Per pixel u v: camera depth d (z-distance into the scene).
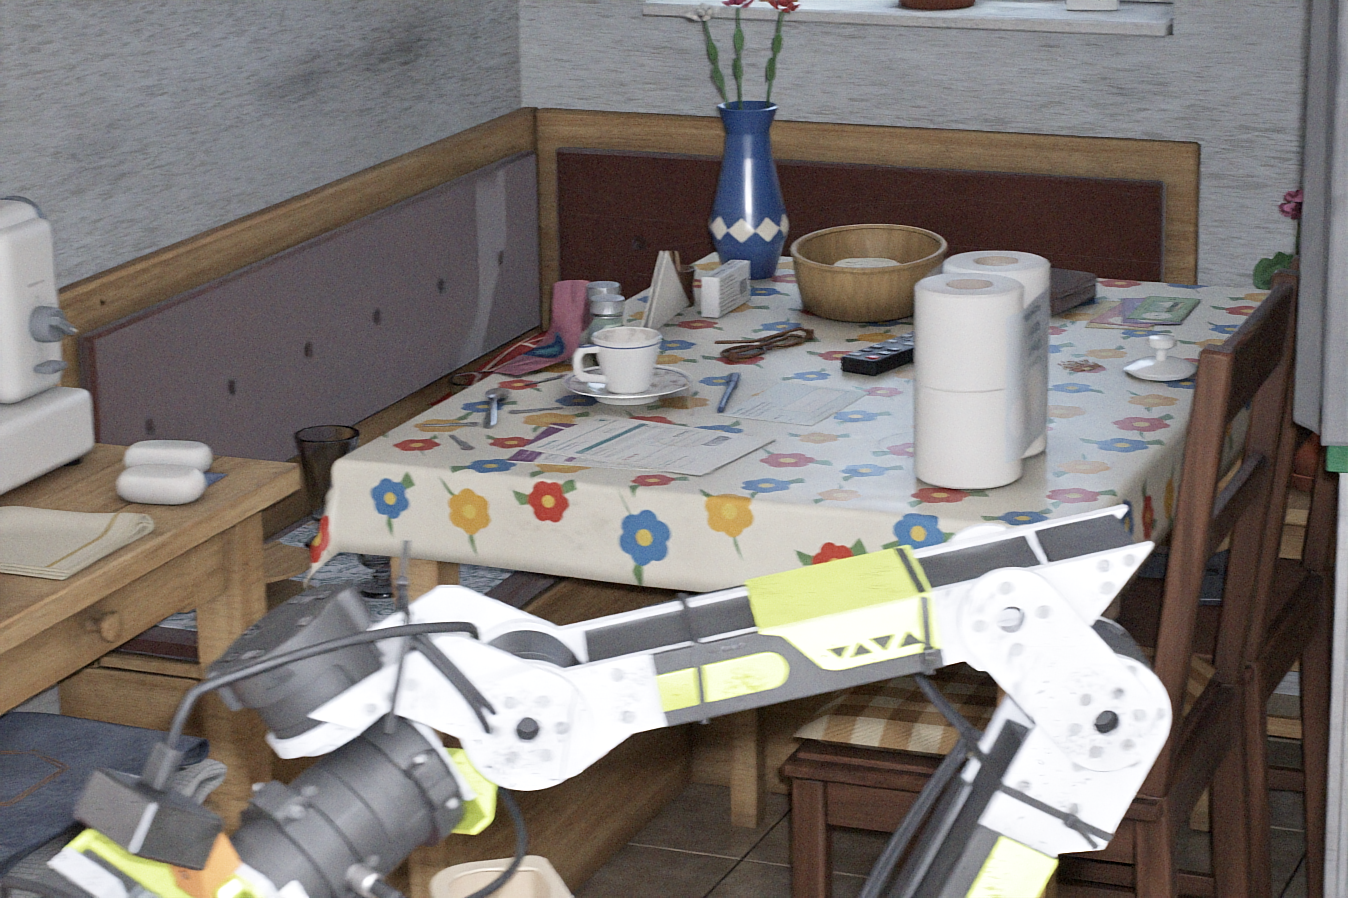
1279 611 3.713
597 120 4.698
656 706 1.389
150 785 1.332
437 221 4.423
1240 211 4.410
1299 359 2.859
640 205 4.682
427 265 4.406
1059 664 1.392
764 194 4.006
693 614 1.425
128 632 3.083
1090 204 4.429
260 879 1.353
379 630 1.349
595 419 3.408
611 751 4.184
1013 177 4.462
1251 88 4.362
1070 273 3.906
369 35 4.315
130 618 3.084
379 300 4.284
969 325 3.092
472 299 4.545
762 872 4.165
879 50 4.546
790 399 3.477
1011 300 3.101
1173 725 3.152
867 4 4.574
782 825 4.315
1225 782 3.511
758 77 4.624
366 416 4.278
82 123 3.690
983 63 4.494
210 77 3.943
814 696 4.362
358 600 1.392
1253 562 3.437
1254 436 3.402
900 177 4.522
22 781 3.108
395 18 4.379
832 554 3.102
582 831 4.117
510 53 4.724
